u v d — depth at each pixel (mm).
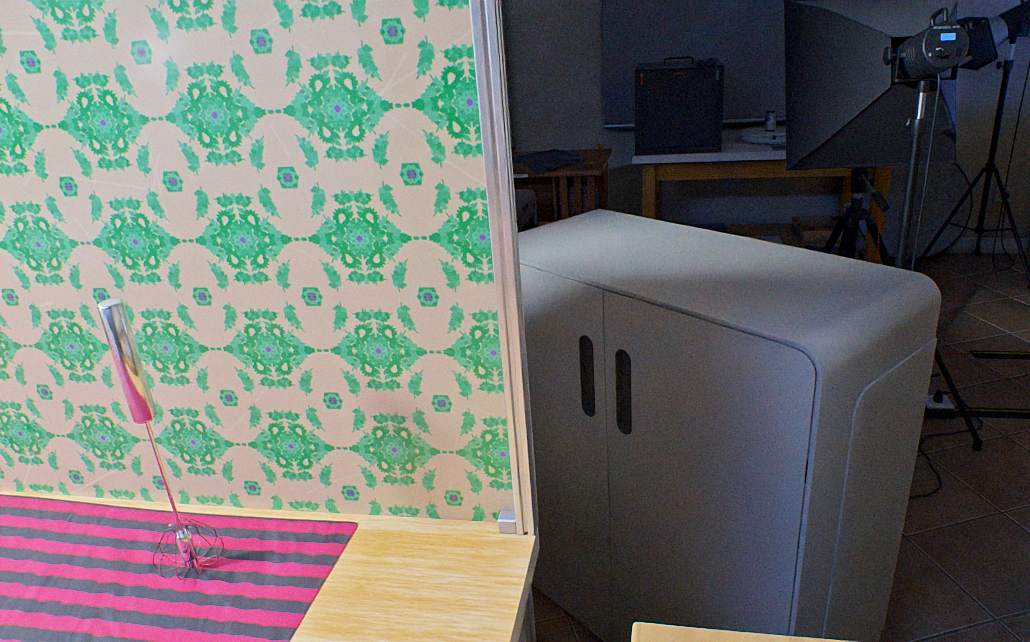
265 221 706
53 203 740
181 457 850
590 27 3762
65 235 753
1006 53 3437
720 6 3475
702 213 4038
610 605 1571
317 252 710
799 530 1109
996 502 1992
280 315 747
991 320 3064
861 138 2077
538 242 1527
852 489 1163
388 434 785
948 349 2849
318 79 640
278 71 643
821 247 3460
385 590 724
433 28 606
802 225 3848
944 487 2070
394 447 791
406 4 601
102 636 688
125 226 736
